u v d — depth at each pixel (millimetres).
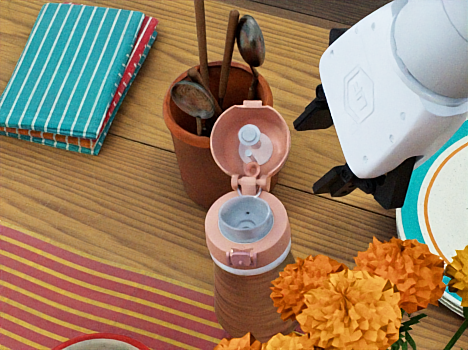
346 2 2458
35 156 1315
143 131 1320
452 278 851
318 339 780
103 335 1097
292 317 861
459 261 842
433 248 1154
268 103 1170
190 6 1425
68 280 1213
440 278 830
